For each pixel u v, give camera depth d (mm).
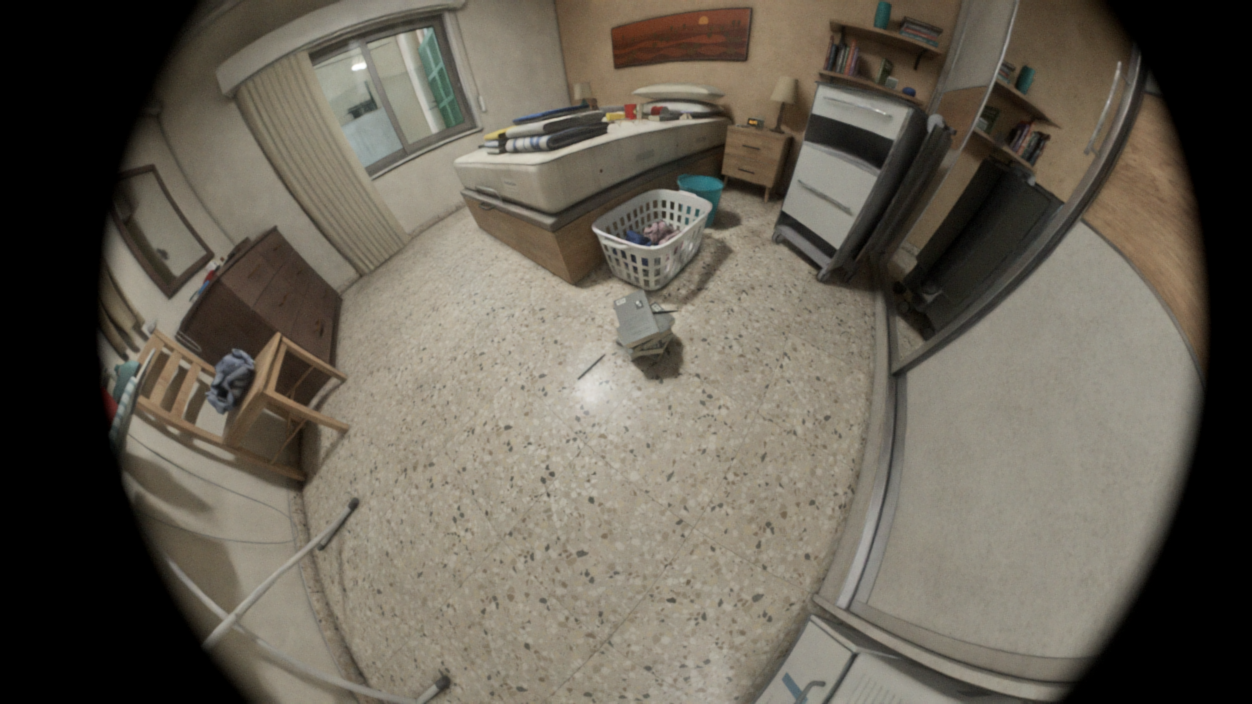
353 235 1103
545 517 501
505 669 207
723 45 1128
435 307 1024
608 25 1347
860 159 703
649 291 1031
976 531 130
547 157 675
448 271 1227
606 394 740
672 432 659
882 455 472
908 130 440
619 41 1429
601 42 1513
